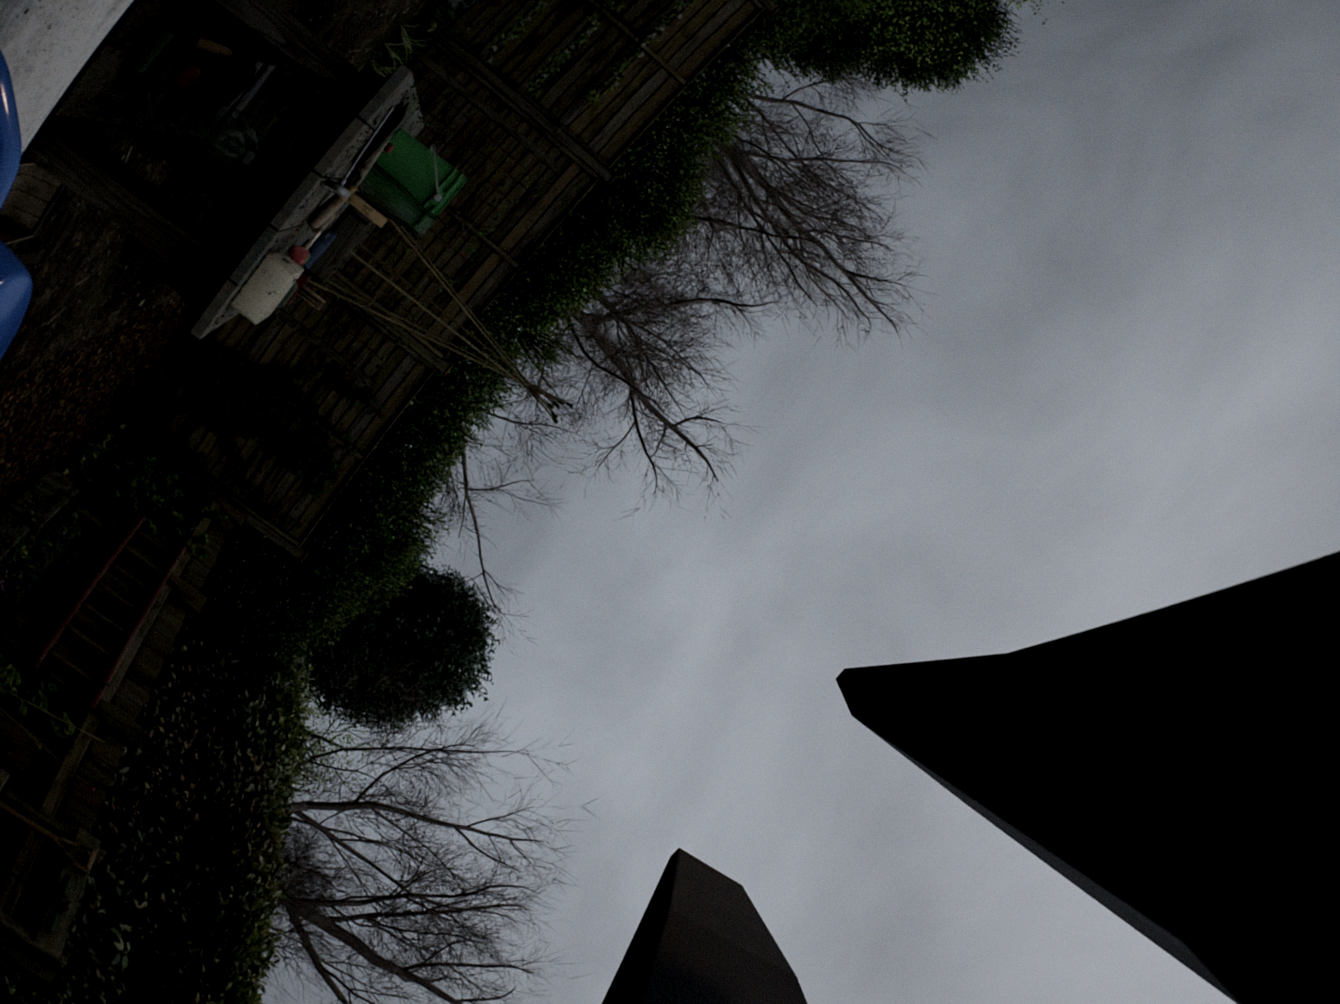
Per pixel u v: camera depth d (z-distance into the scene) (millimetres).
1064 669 56
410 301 7004
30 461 4292
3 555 3992
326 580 9224
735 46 7551
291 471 7226
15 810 2993
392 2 4574
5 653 3828
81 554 5051
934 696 73
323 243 2230
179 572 5739
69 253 2756
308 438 7122
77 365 4050
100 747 3987
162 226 1469
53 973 2706
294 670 8863
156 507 6035
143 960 4566
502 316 8551
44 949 2692
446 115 6548
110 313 3988
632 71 6760
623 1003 79
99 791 3758
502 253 7031
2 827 3103
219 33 1733
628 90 6808
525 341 8261
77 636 4249
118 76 1398
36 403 3686
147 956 4621
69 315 3294
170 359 6585
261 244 1427
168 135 2137
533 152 6617
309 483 7305
